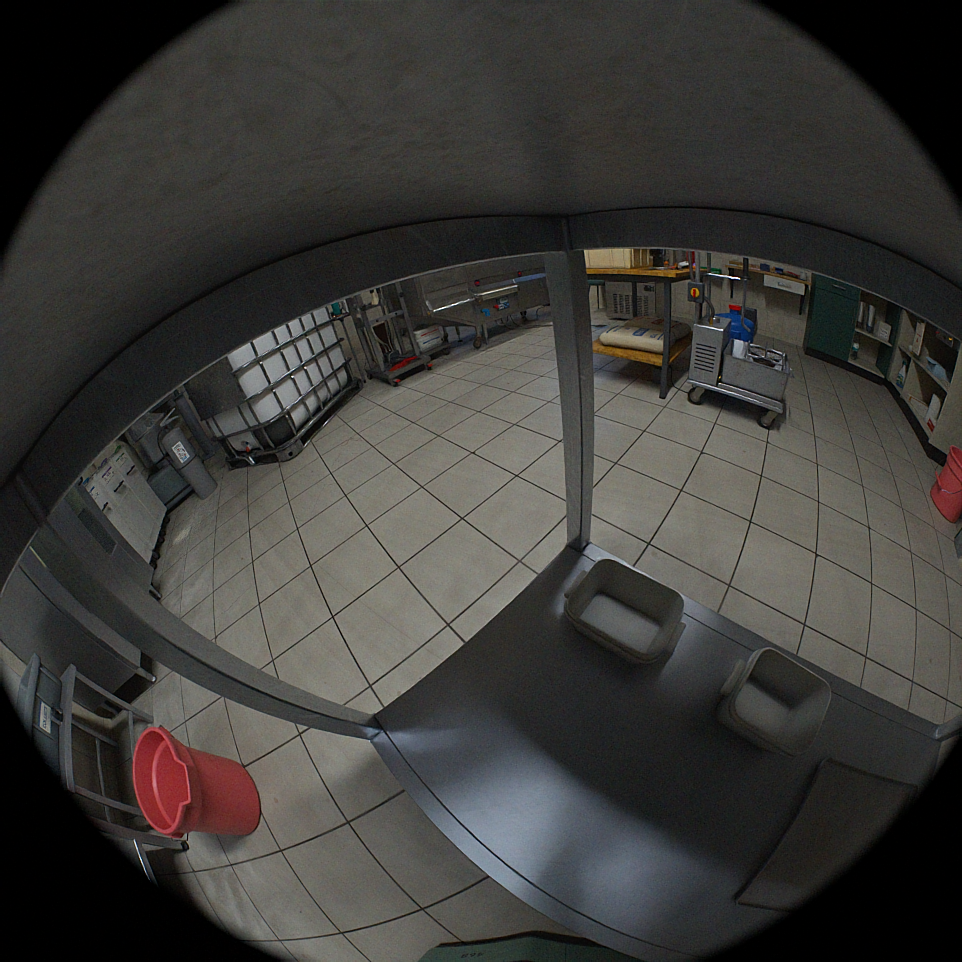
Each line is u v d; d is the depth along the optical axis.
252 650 0.737
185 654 0.138
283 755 0.452
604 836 0.191
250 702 0.194
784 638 0.484
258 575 1.030
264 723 0.525
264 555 1.126
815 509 0.735
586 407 0.429
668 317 1.244
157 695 0.480
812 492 0.794
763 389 1.072
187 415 2.214
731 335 1.450
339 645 0.761
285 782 0.382
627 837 0.179
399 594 0.895
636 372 1.871
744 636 0.383
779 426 1.148
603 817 0.220
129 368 0.084
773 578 0.629
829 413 1.122
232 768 0.333
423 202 0.131
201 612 0.868
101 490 0.775
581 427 0.441
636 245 0.235
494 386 2.047
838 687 0.202
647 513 0.963
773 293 1.993
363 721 0.357
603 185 0.132
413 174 0.084
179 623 0.153
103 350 0.055
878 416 0.955
